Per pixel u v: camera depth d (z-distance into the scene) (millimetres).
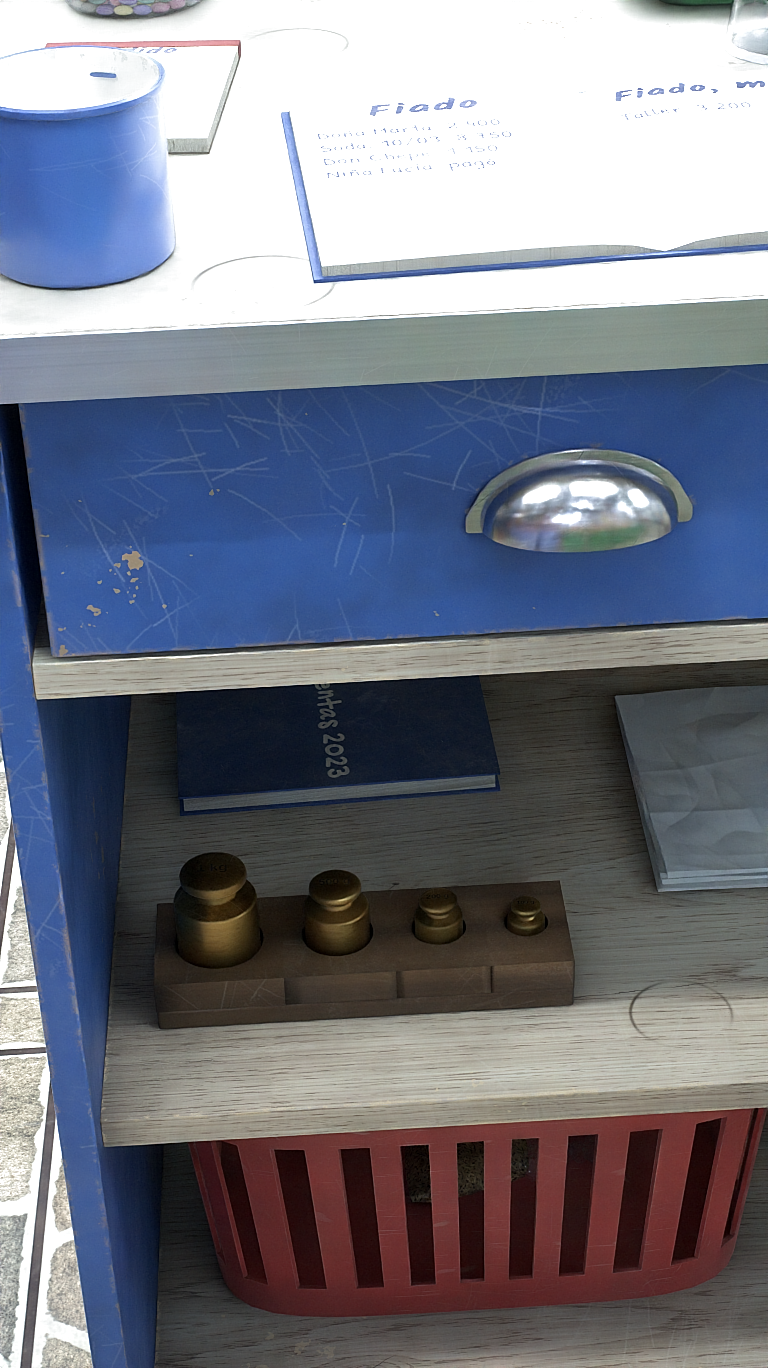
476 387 1026
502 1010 1346
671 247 1018
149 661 1095
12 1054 1938
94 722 1373
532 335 981
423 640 1099
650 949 1387
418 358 984
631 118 1147
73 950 1200
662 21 1293
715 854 1433
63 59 1035
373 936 1353
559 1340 1539
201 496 1048
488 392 1027
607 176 1087
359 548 1067
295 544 1064
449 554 1071
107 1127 1283
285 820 1509
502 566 1076
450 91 1185
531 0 1333
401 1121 1292
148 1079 1307
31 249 1000
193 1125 1286
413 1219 1628
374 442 1038
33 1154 1839
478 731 1560
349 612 1085
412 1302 1554
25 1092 1899
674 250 1018
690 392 1032
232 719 1583
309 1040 1330
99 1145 1273
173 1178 1675
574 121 1148
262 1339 1548
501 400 1030
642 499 1041
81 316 985
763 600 1093
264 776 1525
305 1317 1563
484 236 1024
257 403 1025
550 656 1104
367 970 1327
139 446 1033
